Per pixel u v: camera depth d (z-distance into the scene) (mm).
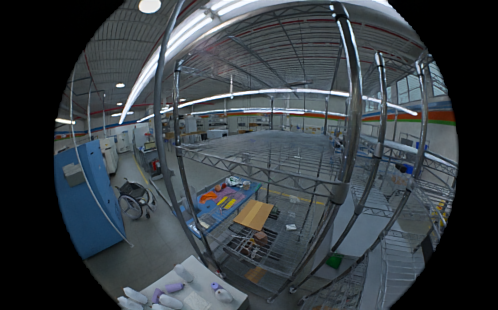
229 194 1266
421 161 126
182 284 376
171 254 1040
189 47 1811
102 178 872
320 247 714
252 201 802
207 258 1025
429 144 1032
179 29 647
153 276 615
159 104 352
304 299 543
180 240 1316
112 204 969
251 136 718
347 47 109
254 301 637
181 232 1467
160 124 377
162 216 1688
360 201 316
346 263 501
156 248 1035
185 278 392
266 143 517
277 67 6756
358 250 351
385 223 434
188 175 3468
